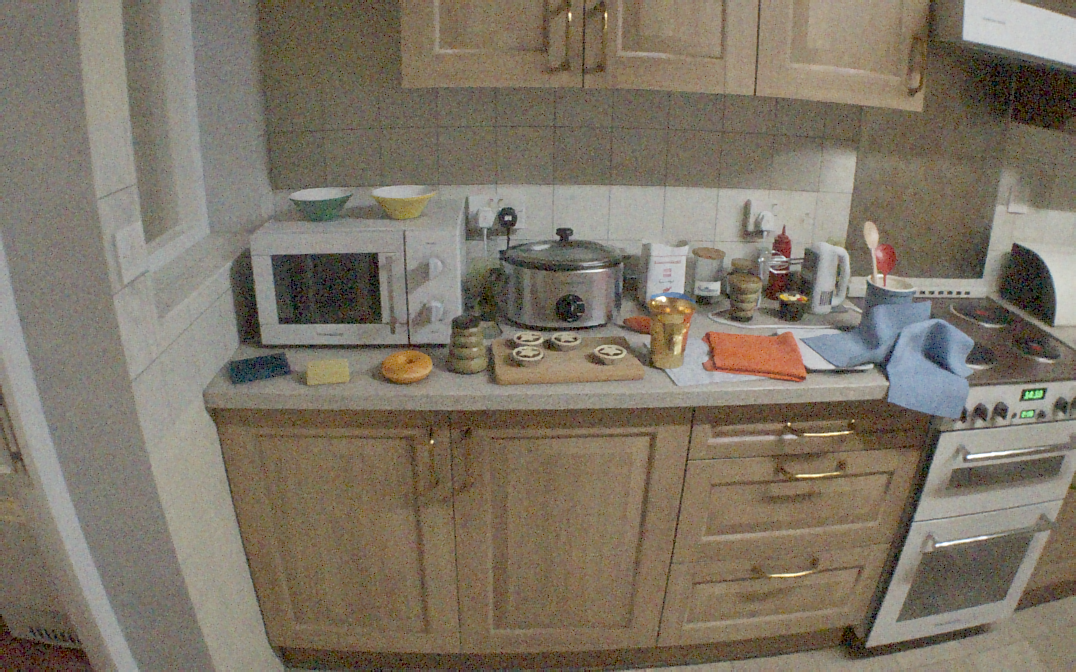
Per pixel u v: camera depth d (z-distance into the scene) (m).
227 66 1.537
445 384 1.343
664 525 1.476
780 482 1.452
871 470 1.442
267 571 1.513
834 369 1.376
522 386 1.336
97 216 0.916
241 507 1.444
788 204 1.798
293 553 1.493
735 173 1.767
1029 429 1.380
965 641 1.678
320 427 1.370
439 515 1.453
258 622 1.548
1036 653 1.568
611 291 1.583
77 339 0.987
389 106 1.692
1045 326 1.622
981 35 1.210
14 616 1.614
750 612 1.595
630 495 1.445
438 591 1.535
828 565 1.544
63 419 1.041
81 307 0.968
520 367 1.374
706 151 1.745
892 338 1.375
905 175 1.762
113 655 1.180
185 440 1.217
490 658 1.712
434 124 1.712
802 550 1.521
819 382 1.336
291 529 1.467
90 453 1.065
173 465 1.160
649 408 1.366
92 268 0.945
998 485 1.437
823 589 1.575
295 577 1.523
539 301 1.563
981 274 1.875
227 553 1.391
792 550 1.519
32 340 0.986
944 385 1.319
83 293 0.959
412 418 1.364
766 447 1.408
